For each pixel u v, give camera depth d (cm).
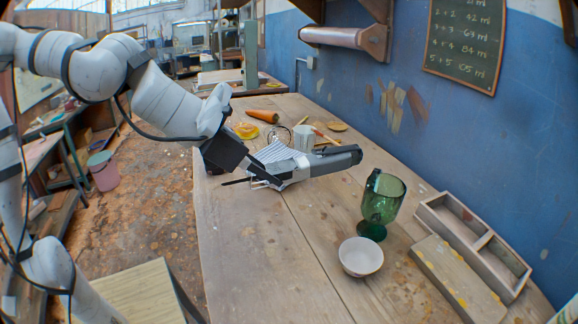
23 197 158.5
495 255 45.0
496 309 30.6
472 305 33.4
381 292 42.5
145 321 42.8
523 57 35.3
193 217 174.5
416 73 75.3
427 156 79.2
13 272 61.9
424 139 79.2
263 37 240.4
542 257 35.2
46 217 119.3
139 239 149.1
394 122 92.6
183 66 706.8
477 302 33.7
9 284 50.8
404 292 41.9
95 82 19.5
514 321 28.0
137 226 159.8
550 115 31.8
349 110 122.7
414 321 35.8
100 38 311.8
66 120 147.6
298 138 86.8
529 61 33.8
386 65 89.0
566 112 26.2
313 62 144.5
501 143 49.5
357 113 116.6
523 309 29.4
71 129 241.4
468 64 53.5
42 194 155.6
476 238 51.2
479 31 45.6
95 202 176.2
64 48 16.7
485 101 52.0
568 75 22.1
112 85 21.5
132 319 42.2
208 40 507.8
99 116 275.2
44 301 65.2
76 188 154.4
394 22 77.2
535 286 33.2
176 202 188.1
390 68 87.3
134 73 26.5
